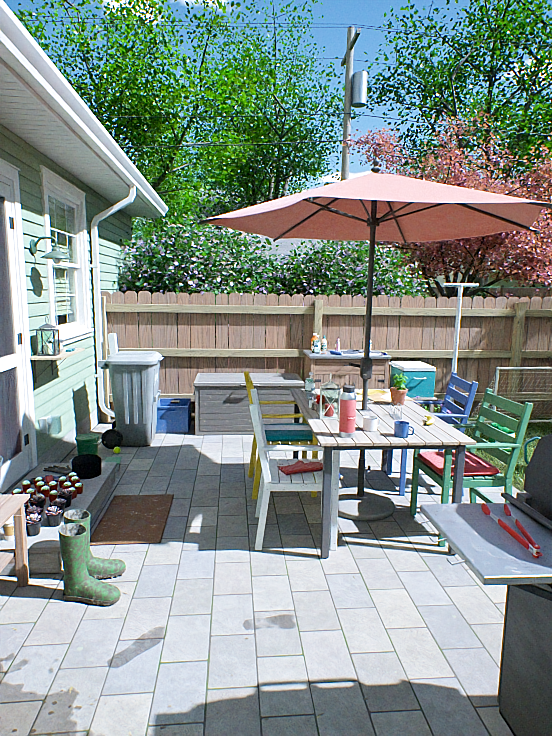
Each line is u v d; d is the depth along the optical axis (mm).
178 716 1842
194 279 6489
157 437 5199
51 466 3866
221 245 7183
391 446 2842
